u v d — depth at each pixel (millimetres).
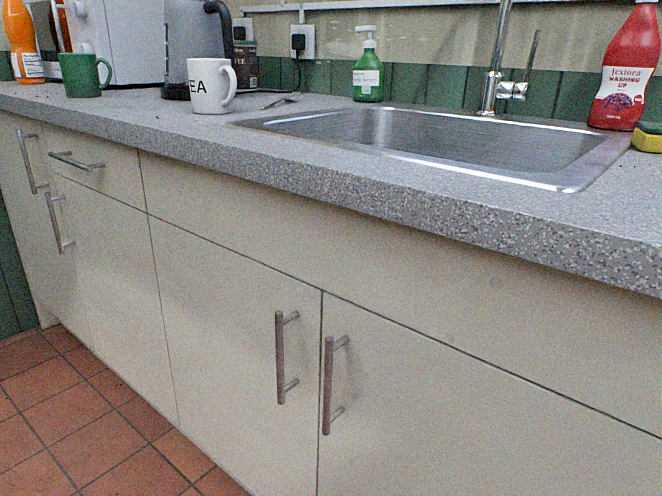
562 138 774
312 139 615
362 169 487
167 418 1334
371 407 627
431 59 1005
